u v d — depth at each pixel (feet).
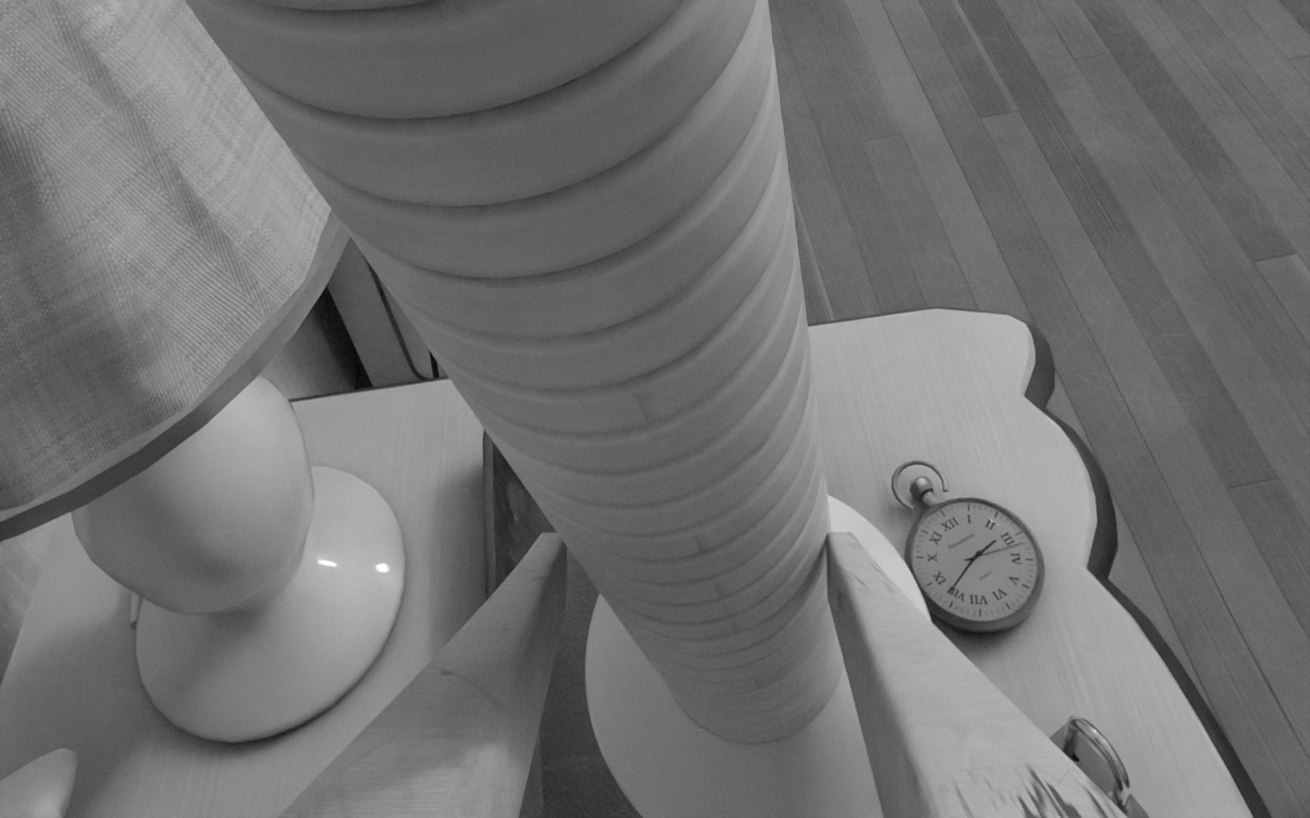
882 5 6.251
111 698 1.435
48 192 0.793
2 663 1.830
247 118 0.949
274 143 0.974
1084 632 1.348
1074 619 1.361
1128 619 1.352
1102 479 1.524
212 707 1.376
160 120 0.858
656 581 0.450
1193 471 4.072
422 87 0.207
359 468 1.641
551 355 0.293
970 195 5.167
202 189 0.889
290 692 1.377
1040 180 5.181
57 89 0.799
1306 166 5.043
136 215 0.849
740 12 0.247
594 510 0.390
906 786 0.344
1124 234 4.898
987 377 1.622
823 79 5.863
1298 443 4.096
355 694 1.402
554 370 0.300
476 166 0.227
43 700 1.446
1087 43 5.820
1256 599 3.720
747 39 0.262
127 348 0.850
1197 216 4.918
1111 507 1.495
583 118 0.224
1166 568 3.831
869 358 1.670
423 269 0.274
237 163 0.921
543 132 0.222
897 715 0.371
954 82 5.727
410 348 3.828
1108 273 4.759
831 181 5.333
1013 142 5.375
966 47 5.911
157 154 0.858
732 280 0.304
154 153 0.856
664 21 0.226
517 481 1.575
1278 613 3.681
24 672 1.476
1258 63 5.559
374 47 0.199
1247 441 4.128
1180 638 3.661
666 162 0.249
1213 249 4.779
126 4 0.842
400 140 0.222
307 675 1.387
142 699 1.429
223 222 0.905
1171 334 4.503
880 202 5.201
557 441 0.342
